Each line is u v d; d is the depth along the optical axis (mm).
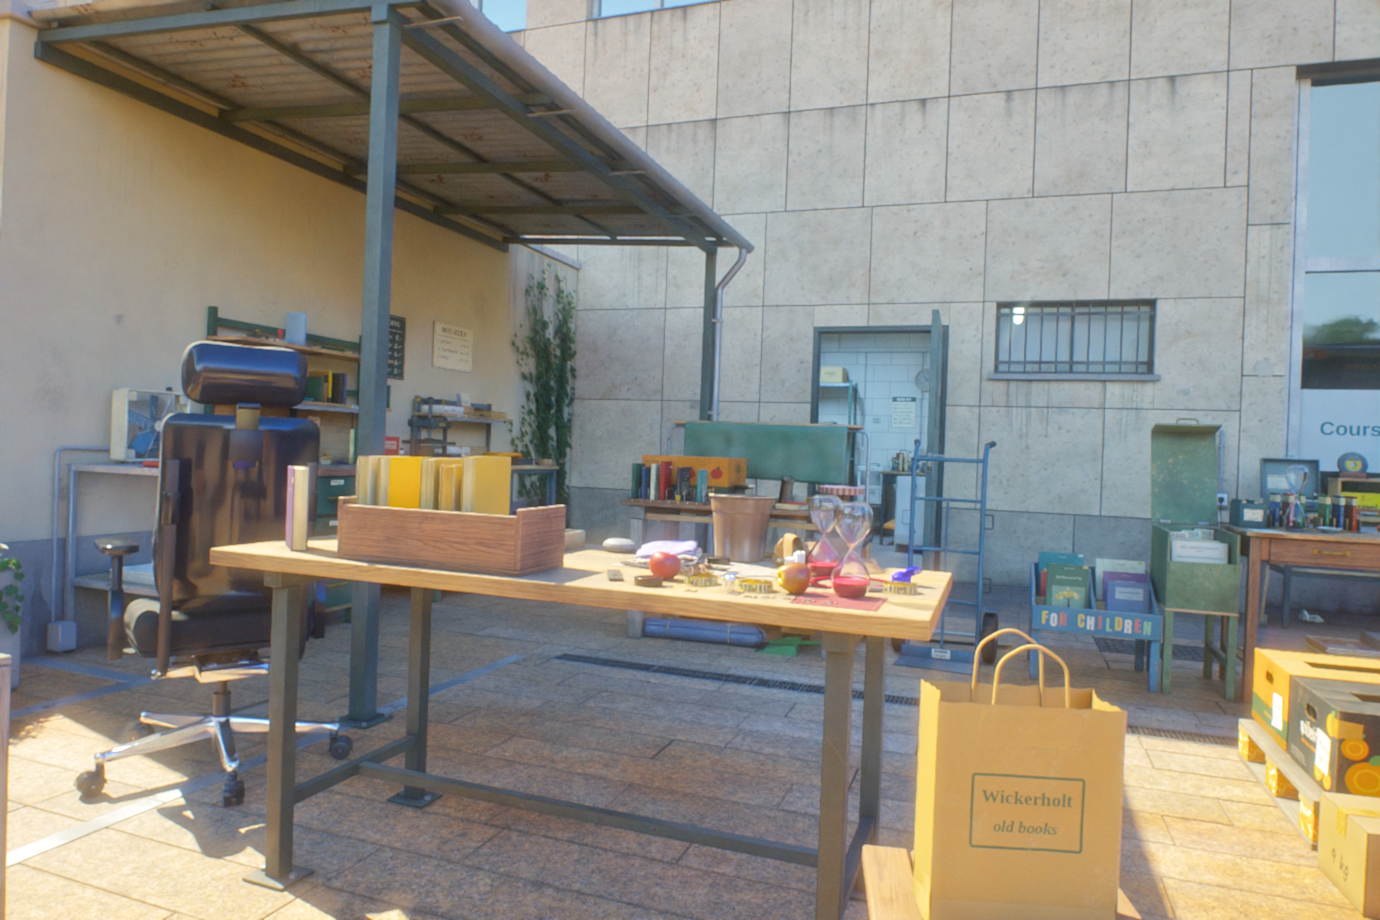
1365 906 1988
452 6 3033
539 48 8680
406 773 2172
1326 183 6692
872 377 11586
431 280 6380
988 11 7229
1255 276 6556
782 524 4403
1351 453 5974
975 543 7231
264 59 3943
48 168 3797
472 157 5048
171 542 2413
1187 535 4032
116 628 2491
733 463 4754
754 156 7910
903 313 7446
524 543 1755
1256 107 6562
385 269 3125
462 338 6752
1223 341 6625
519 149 4919
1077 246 6983
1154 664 3936
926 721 1116
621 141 4355
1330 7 6401
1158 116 6791
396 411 6068
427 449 6321
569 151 4410
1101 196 6925
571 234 7040
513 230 7108
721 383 7997
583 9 8517
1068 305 7107
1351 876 2052
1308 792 2393
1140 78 6839
